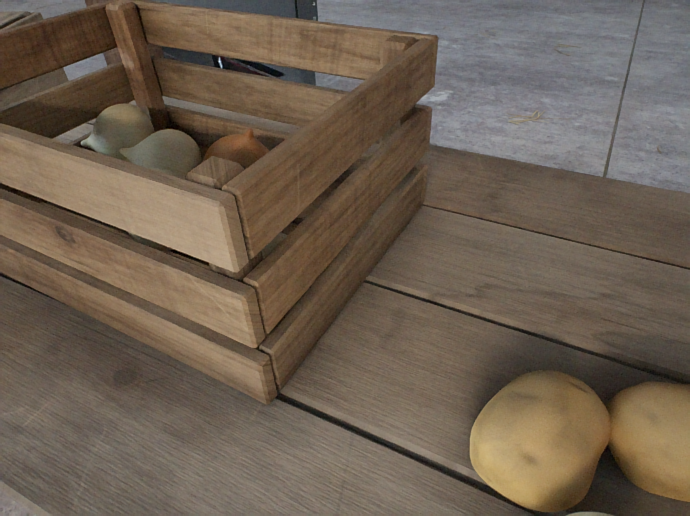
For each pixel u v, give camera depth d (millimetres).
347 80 1394
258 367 306
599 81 1318
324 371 358
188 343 337
